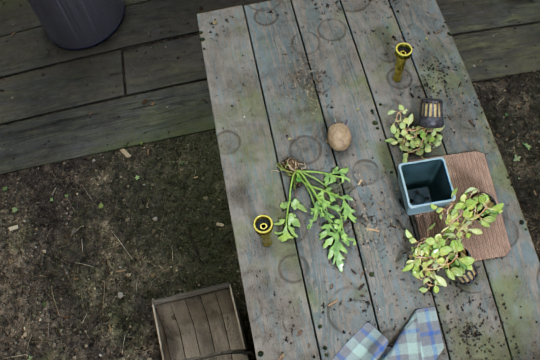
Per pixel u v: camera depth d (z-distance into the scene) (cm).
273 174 111.8
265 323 100.0
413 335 95.8
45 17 208.5
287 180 111.1
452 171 109.0
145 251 188.9
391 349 96.3
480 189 107.0
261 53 123.9
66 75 221.4
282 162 112.5
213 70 122.9
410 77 119.0
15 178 204.4
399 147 112.4
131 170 201.6
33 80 221.8
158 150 204.7
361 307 100.0
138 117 210.7
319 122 115.9
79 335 178.4
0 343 178.1
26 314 181.9
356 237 105.6
